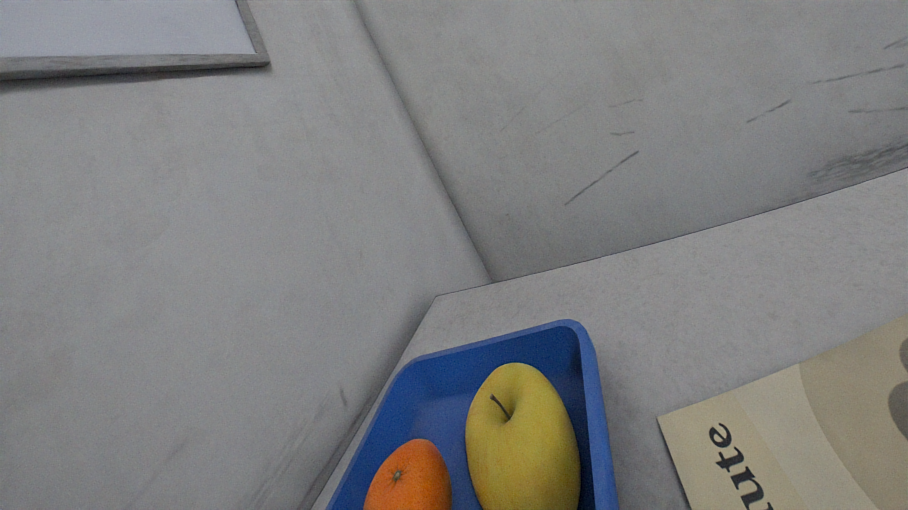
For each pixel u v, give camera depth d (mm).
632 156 489
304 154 395
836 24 381
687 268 270
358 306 353
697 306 231
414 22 626
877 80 368
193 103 311
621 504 144
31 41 217
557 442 153
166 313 220
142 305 211
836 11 380
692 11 443
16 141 195
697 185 457
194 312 234
